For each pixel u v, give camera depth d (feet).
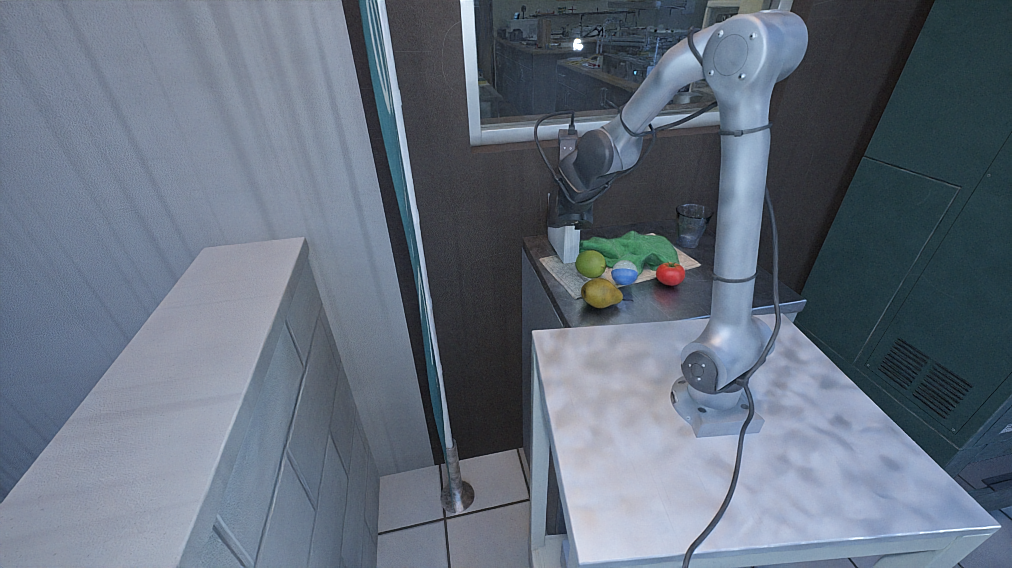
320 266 3.514
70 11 2.387
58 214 2.913
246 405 2.006
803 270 4.760
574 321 2.754
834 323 4.406
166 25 2.499
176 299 2.656
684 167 3.729
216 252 3.151
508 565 4.334
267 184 3.082
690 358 1.801
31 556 1.435
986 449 3.577
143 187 2.929
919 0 3.367
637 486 1.716
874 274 3.944
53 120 2.632
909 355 3.751
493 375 4.634
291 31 2.632
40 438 3.852
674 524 1.591
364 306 3.812
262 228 3.246
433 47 2.835
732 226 1.578
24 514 1.554
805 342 2.397
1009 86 2.917
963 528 1.567
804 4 3.270
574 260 3.307
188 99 2.711
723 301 1.713
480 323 4.200
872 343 4.052
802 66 3.455
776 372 2.213
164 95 2.675
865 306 4.067
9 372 3.454
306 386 2.975
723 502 1.639
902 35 3.495
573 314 2.815
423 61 2.867
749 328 1.747
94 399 1.995
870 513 1.614
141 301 3.360
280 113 2.857
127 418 1.898
